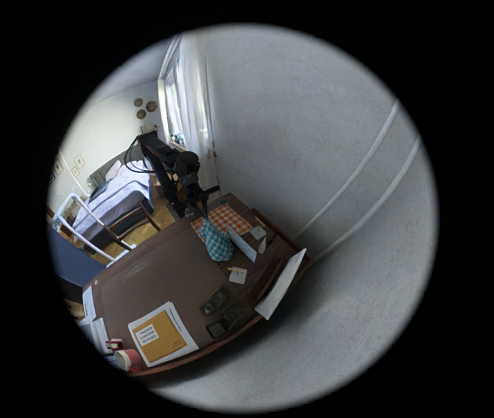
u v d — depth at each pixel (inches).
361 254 8.43
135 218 56.34
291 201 23.46
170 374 6.64
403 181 4.55
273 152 20.24
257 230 21.80
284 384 2.01
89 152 39.26
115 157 64.15
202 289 14.93
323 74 5.03
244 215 24.46
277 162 20.93
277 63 7.14
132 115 54.15
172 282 15.19
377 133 5.28
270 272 16.42
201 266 17.34
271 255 18.65
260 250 17.95
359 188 10.86
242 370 5.30
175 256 18.24
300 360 3.53
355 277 6.88
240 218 23.87
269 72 9.18
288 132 15.28
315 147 13.40
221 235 17.46
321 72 4.95
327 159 12.96
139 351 5.88
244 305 13.57
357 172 9.15
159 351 7.06
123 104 38.95
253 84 12.65
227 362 8.10
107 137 48.02
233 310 13.09
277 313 16.94
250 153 25.35
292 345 5.80
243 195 38.76
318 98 8.18
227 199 27.84
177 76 24.53
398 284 2.00
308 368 2.45
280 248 19.43
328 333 4.27
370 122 5.22
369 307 3.07
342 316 4.63
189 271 16.67
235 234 16.87
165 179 19.63
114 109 35.37
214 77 15.94
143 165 88.49
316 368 2.11
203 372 6.70
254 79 11.69
